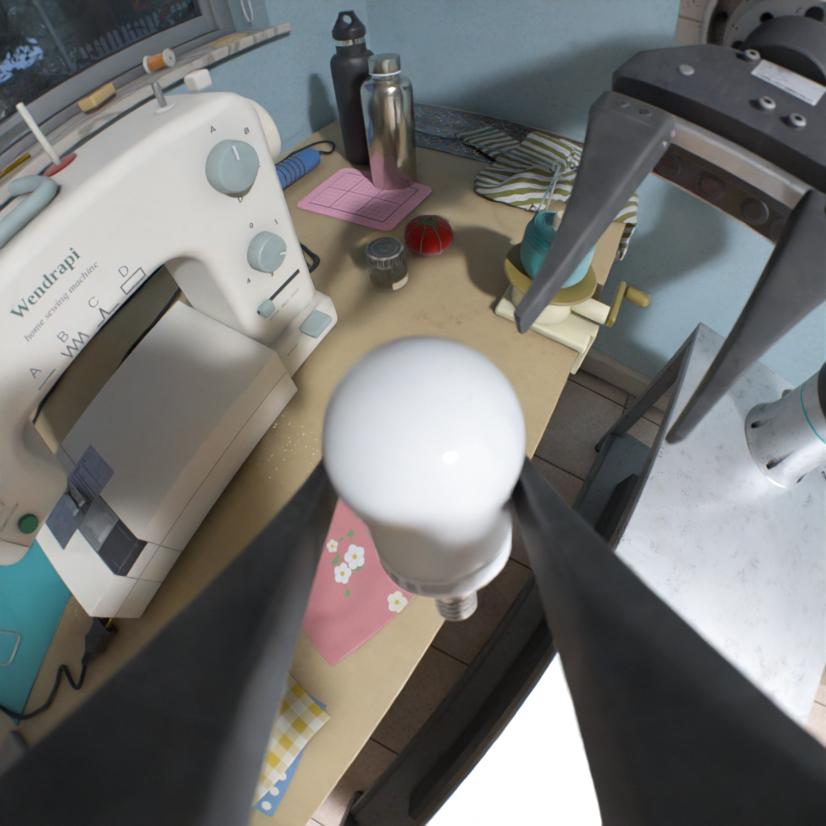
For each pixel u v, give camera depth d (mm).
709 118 93
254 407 343
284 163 548
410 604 308
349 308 450
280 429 386
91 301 186
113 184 163
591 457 1138
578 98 602
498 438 70
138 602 289
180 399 320
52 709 253
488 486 71
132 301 494
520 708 383
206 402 317
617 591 51
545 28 511
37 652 277
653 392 802
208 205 229
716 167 109
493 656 785
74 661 278
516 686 669
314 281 475
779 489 468
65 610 302
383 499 70
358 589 314
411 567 86
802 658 351
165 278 509
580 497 950
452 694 762
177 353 344
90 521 277
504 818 318
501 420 71
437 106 725
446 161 598
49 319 165
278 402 375
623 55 483
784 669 350
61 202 148
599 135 108
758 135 84
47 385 181
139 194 180
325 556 328
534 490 81
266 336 358
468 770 359
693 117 98
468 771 356
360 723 263
